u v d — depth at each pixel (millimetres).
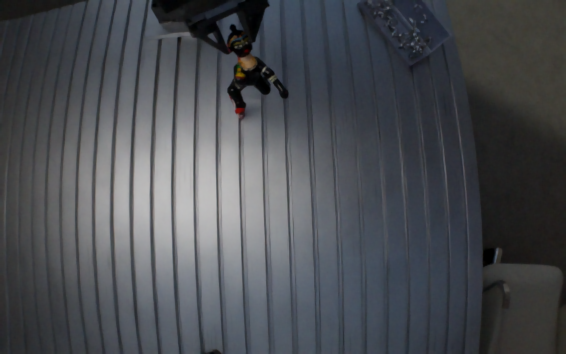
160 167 725
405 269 693
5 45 779
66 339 667
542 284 1068
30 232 705
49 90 755
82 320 680
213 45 413
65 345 665
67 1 1713
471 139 732
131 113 743
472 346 663
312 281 691
